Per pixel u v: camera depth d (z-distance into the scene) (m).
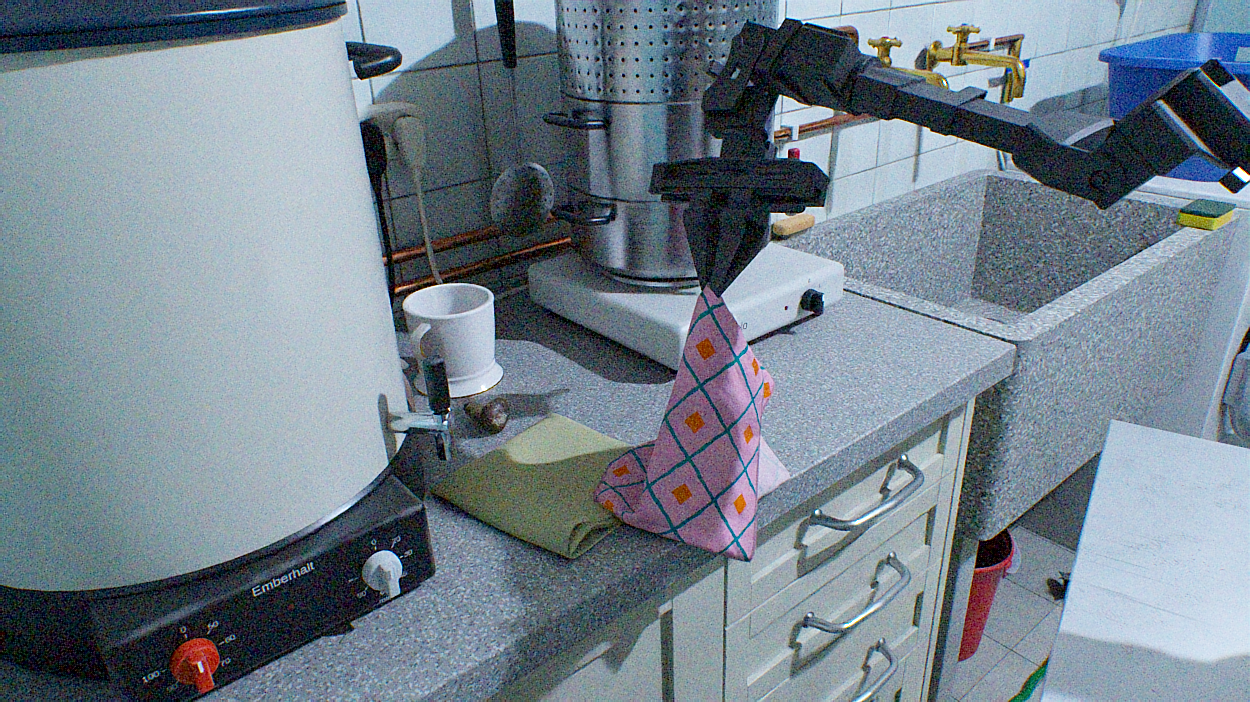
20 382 0.490
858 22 1.596
